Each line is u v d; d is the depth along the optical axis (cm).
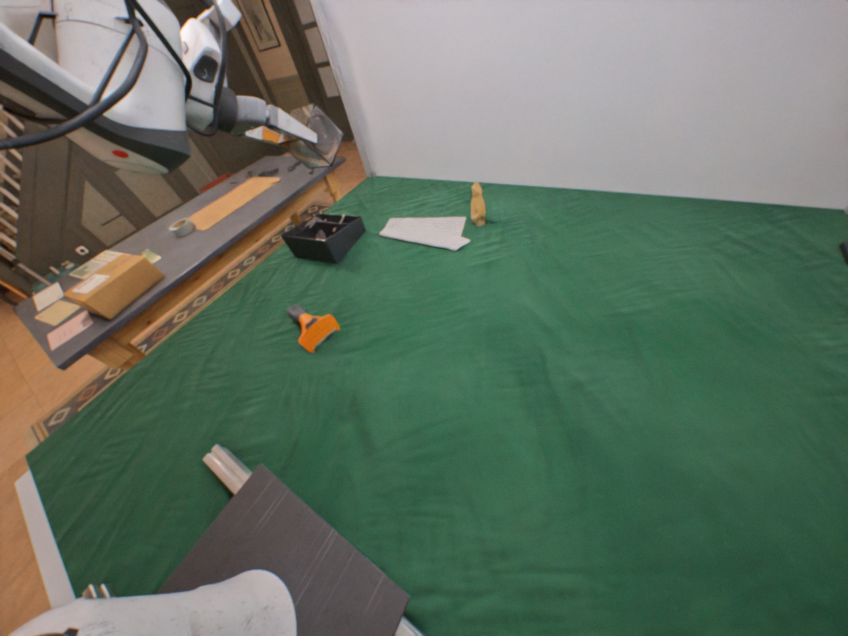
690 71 58.9
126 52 26.3
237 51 401.4
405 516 40.6
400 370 56.8
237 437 54.1
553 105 75.0
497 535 37.2
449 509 40.1
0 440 187.1
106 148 27.3
